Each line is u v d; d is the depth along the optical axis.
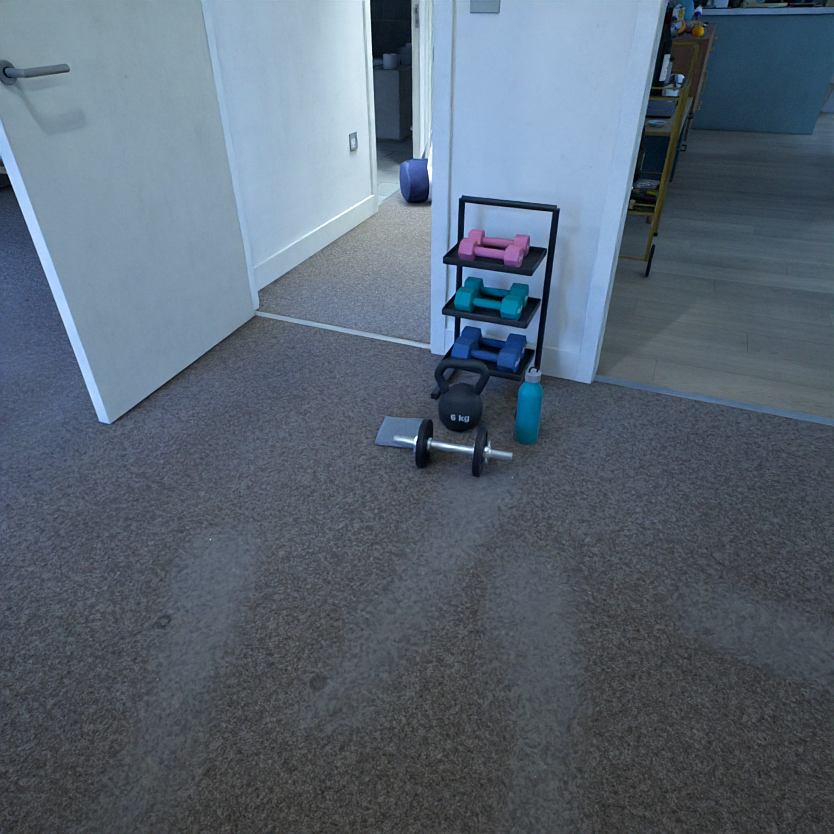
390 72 5.261
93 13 1.721
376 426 2.046
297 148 3.021
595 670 1.323
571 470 1.857
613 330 2.589
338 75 3.221
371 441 1.979
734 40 5.417
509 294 2.011
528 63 1.808
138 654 1.363
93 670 1.335
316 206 3.284
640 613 1.440
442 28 1.830
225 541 1.631
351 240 3.502
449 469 1.864
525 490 1.785
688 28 4.742
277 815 1.103
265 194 2.864
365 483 1.814
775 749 1.193
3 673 1.333
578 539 1.628
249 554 1.594
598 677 1.310
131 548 1.615
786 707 1.260
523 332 2.263
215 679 1.313
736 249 3.329
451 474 1.845
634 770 1.161
